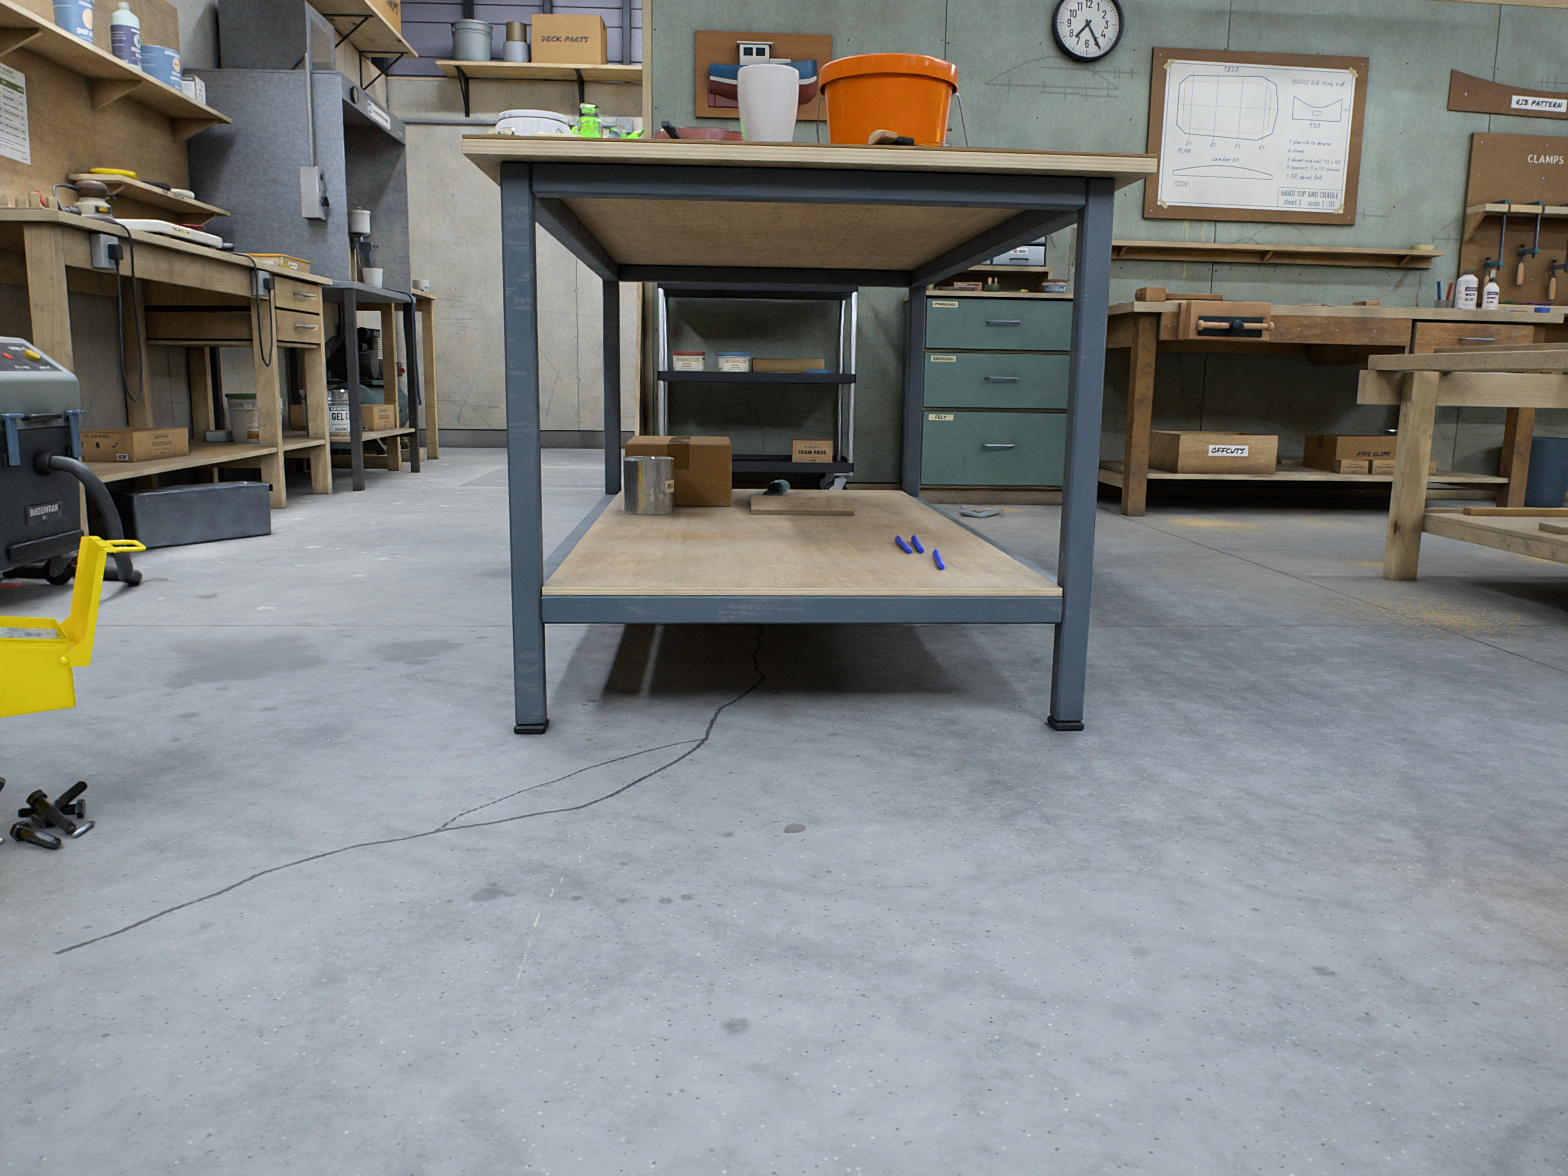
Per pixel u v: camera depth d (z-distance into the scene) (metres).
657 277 2.830
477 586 2.707
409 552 3.205
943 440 4.567
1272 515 4.435
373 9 5.988
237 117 4.545
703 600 1.582
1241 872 1.178
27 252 2.702
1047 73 4.739
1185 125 4.799
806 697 1.807
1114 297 4.926
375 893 1.102
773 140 1.478
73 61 3.561
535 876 1.147
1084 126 4.788
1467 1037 0.878
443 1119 0.767
